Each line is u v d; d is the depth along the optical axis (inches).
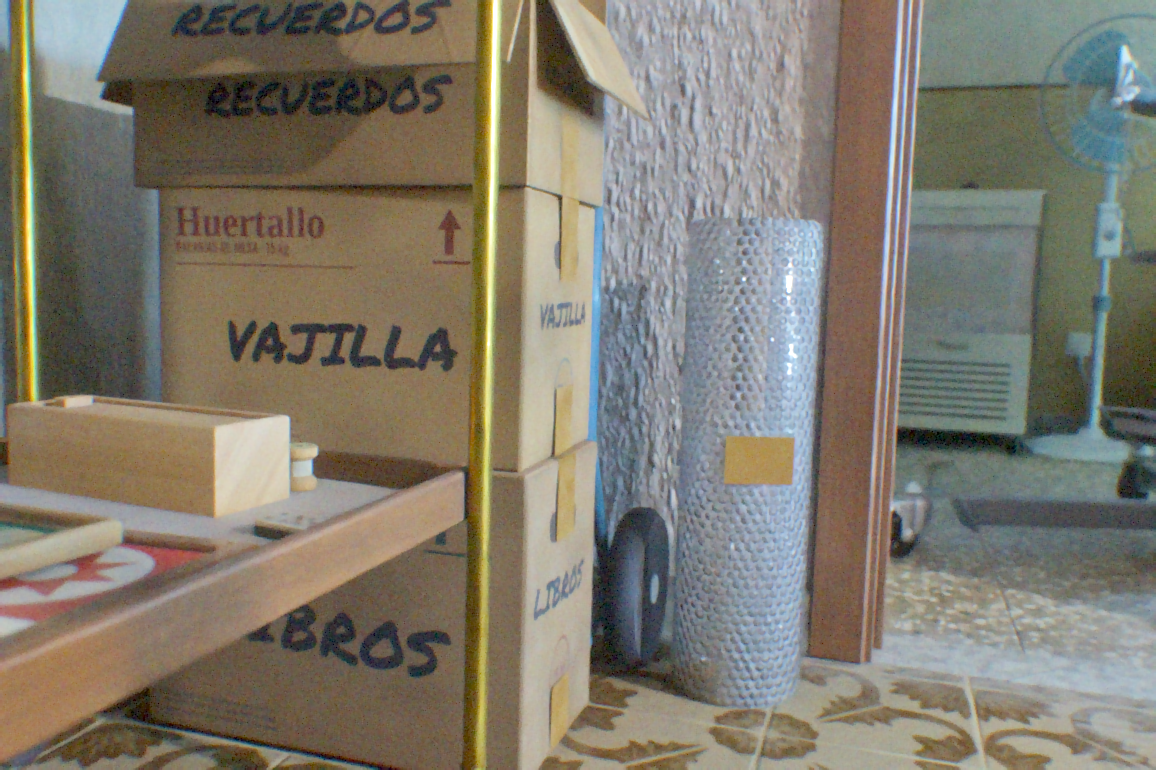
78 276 41.98
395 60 29.03
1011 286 103.93
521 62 29.49
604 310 47.17
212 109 33.08
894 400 45.00
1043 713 39.71
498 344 30.86
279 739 34.51
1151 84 99.10
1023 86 115.13
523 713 31.65
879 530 44.04
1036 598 55.00
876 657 45.19
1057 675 43.66
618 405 47.35
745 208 44.72
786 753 35.61
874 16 41.86
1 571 17.44
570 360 34.89
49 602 16.83
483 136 26.60
